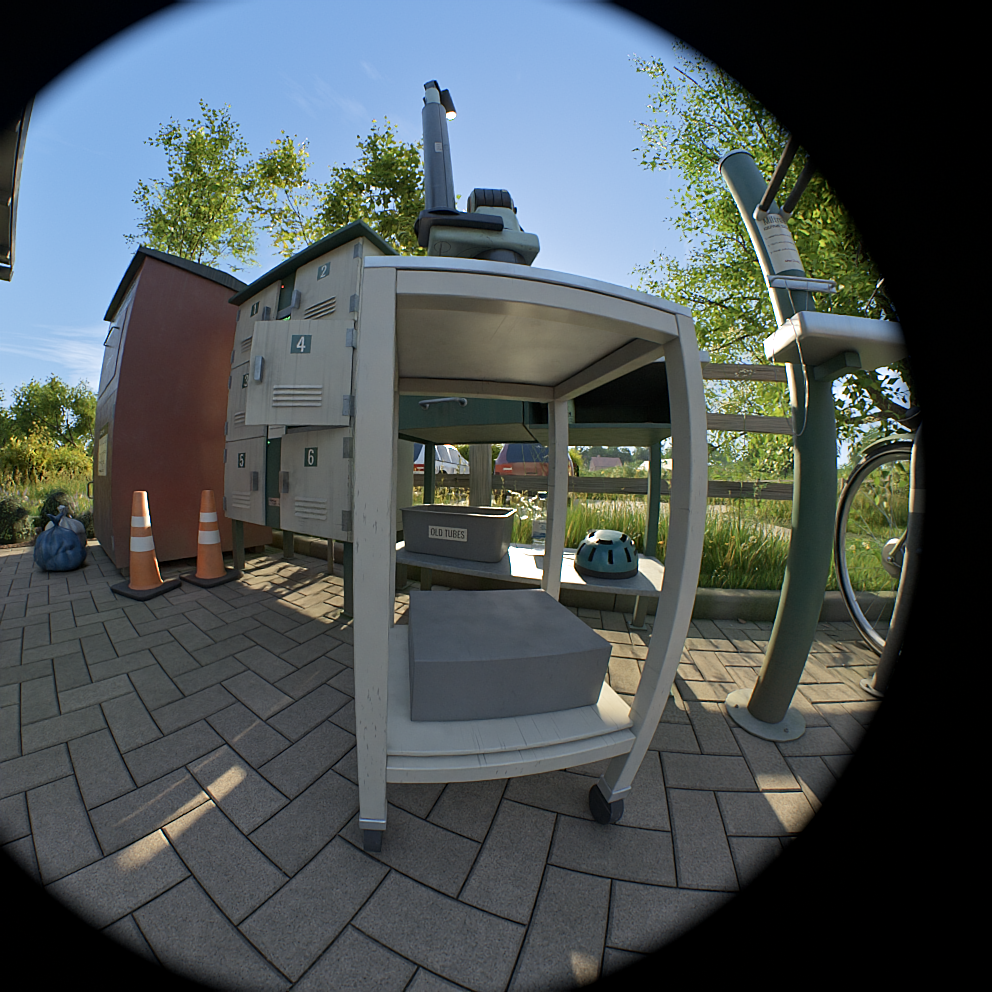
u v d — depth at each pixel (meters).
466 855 0.268
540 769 0.275
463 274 0.262
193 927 0.121
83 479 4.496
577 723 0.309
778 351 0.305
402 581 1.460
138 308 1.197
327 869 0.245
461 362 0.516
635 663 0.702
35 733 0.295
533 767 0.275
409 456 1.454
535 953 0.113
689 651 0.690
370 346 0.265
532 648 0.356
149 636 0.799
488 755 0.292
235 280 1.649
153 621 0.899
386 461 0.268
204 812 0.298
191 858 0.214
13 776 0.189
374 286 0.263
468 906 0.190
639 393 0.790
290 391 1.055
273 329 1.040
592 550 0.755
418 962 0.122
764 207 0.263
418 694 0.343
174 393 1.451
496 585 1.368
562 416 0.602
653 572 0.721
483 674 0.340
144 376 1.294
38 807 0.171
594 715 0.317
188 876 0.188
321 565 1.827
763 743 0.275
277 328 1.042
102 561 1.431
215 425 1.688
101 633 0.739
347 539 1.096
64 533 1.180
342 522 1.103
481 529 0.919
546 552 0.631
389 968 0.115
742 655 0.574
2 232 1.002
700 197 2.558
